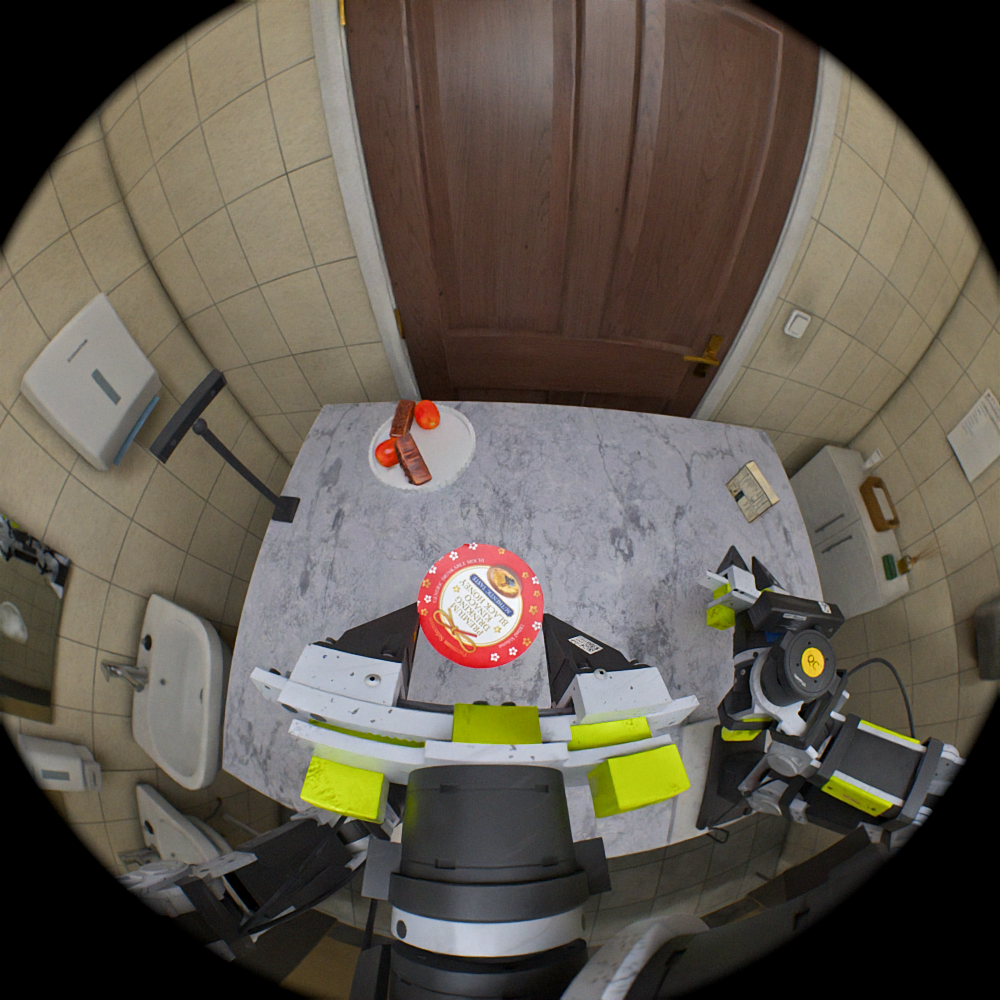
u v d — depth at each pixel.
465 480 0.609
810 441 0.885
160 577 0.550
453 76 0.201
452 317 0.690
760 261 0.414
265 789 0.269
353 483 0.614
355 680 0.093
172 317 0.516
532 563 0.516
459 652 0.150
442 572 0.164
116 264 0.238
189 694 0.459
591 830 0.260
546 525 0.553
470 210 0.455
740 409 0.827
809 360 0.585
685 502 0.565
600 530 0.543
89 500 0.316
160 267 0.383
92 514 0.324
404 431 0.635
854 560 0.596
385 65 0.160
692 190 0.340
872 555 0.518
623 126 0.262
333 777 0.069
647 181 0.354
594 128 0.279
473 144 0.331
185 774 0.253
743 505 0.534
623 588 0.483
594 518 0.556
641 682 0.106
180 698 0.431
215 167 0.233
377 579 0.505
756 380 0.712
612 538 0.534
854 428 0.747
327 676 0.091
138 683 0.288
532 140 0.319
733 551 0.310
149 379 0.424
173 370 0.578
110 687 0.250
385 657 0.109
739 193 0.305
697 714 0.349
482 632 0.154
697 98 0.160
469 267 0.569
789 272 0.401
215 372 0.335
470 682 0.414
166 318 0.494
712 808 0.227
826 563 0.743
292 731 0.066
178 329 0.555
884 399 0.558
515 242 0.514
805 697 0.115
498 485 0.601
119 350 0.308
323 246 0.490
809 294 0.421
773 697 0.148
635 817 0.263
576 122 0.277
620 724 0.094
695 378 0.761
